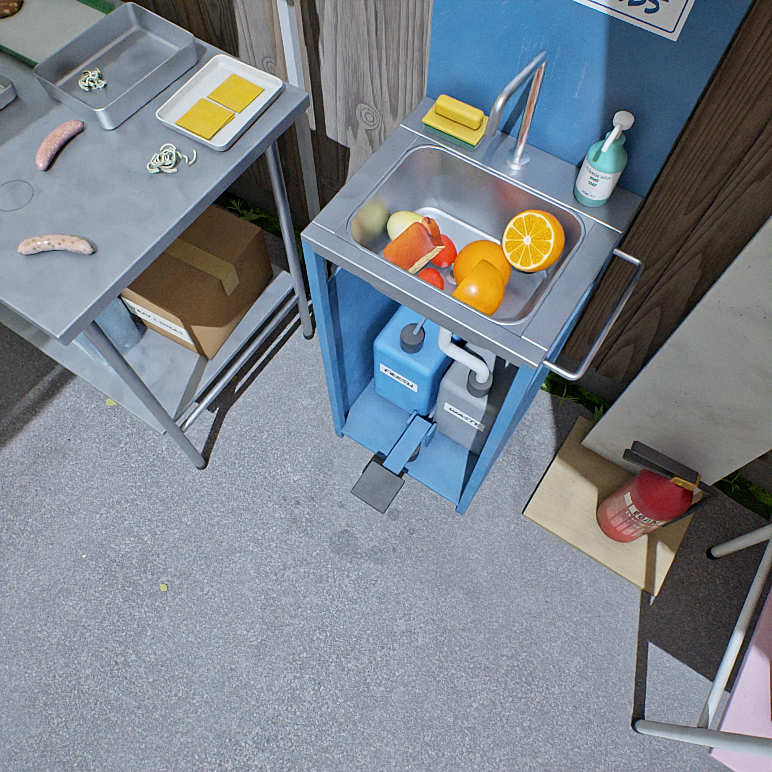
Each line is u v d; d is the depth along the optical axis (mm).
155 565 1615
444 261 1063
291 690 1494
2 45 1151
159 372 1563
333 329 1303
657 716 1477
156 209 1022
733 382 1200
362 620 1562
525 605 1581
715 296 1062
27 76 1153
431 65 1055
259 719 1467
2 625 1550
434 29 997
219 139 1084
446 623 1561
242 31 1448
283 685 1498
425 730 1460
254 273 1579
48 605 1571
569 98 955
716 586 1605
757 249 945
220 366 1572
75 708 1474
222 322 1544
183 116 1099
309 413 1801
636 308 1427
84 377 1555
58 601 1575
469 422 1525
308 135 1433
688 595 1595
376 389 1717
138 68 1159
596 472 1710
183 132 1076
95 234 999
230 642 1538
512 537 1654
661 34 807
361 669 1515
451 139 1057
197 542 1641
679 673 1517
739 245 1142
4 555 1623
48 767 1422
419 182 1113
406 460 1591
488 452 1229
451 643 1541
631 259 1057
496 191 1057
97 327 1060
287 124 1133
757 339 1082
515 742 1452
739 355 1136
